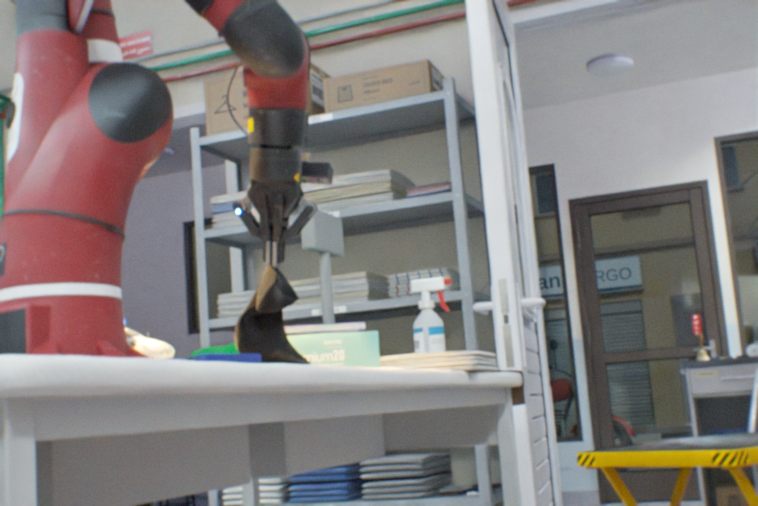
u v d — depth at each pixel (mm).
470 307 3263
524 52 6339
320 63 4027
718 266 6931
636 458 2436
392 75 3506
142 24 4383
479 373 2024
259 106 1389
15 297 1060
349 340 1614
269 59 1265
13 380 774
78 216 1069
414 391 1730
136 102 1121
